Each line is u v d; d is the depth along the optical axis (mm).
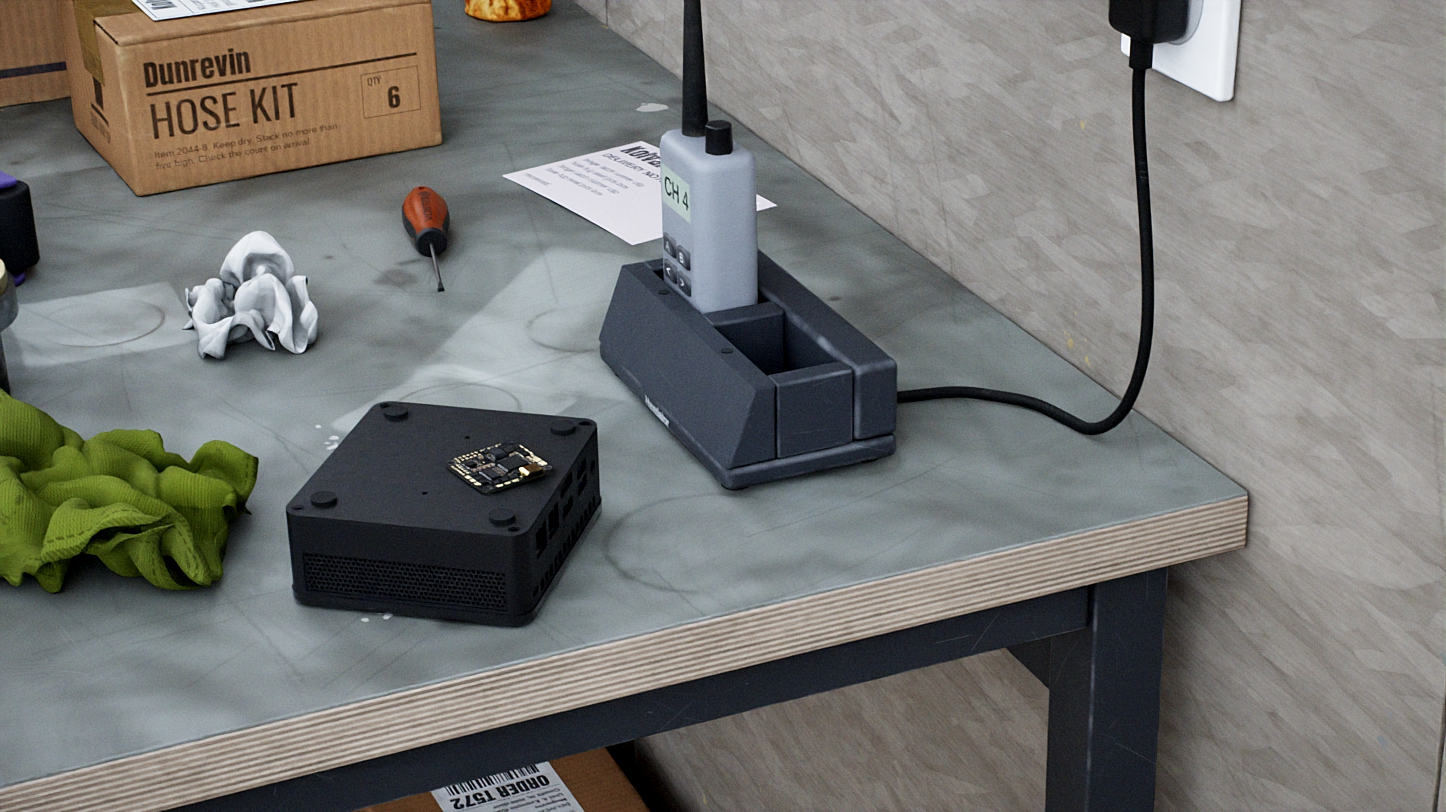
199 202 1541
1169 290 1210
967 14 1348
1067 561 1143
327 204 1536
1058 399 1266
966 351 1321
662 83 1740
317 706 1016
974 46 1347
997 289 1373
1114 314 1262
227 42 1538
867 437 1190
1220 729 1243
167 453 1164
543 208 1524
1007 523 1147
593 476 1143
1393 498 1076
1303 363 1118
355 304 1393
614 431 1241
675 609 1081
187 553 1089
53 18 1702
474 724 1047
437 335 1352
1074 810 1248
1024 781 1457
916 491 1177
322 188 1561
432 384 1295
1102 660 1202
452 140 1639
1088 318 1287
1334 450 1109
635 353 1264
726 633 1082
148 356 1333
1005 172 1340
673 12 1746
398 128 1610
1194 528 1166
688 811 2046
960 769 1537
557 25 1869
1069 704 1231
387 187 1561
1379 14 1025
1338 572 1124
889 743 1632
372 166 1596
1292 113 1091
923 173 1431
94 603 1096
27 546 1096
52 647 1063
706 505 1168
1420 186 1020
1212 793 1262
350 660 1048
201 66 1536
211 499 1120
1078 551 1143
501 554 1053
